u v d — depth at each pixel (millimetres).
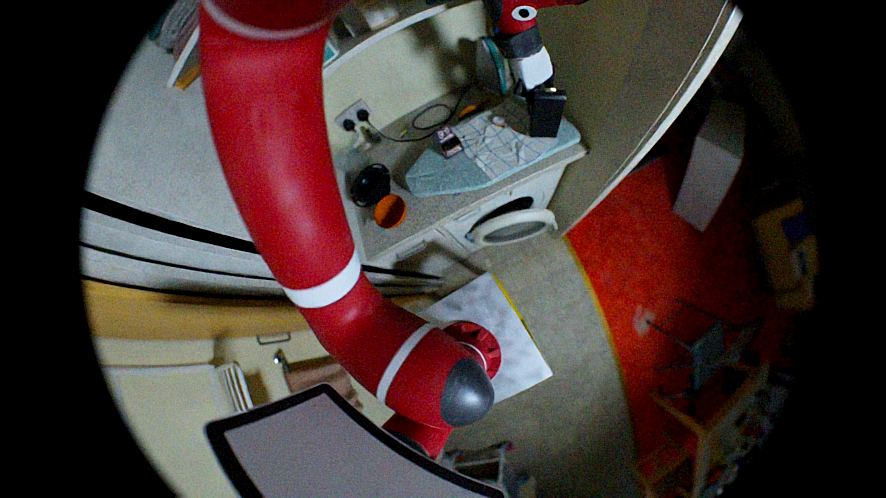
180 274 129
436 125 695
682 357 770
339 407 154
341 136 725
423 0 278
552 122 432
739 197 658
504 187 573
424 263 1061
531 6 162
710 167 518
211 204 189
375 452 118
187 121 118
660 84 164
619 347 1013
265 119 78
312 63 87
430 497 85
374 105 664
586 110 430
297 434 93
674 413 475
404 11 272
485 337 504
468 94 699
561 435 958
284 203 111
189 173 141
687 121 898
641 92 218
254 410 84
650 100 210
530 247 1361
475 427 1161
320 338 207
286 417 102
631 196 1188
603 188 548
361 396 927
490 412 1168
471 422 189
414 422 173
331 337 201
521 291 1317
